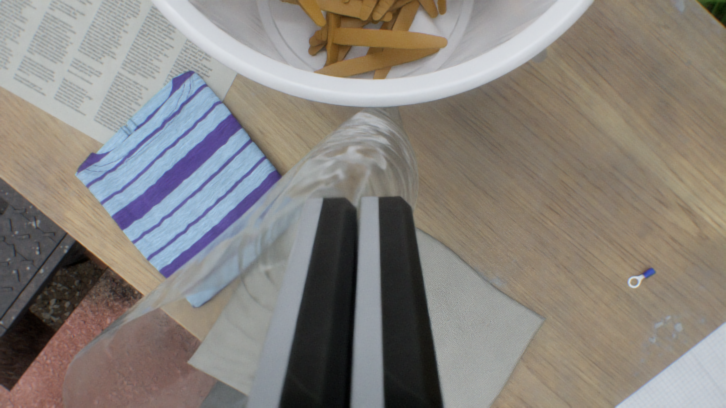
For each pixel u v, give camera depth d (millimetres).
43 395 1444
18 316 1431
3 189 1397
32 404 1446
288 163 526
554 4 260
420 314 64
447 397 546
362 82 262
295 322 62
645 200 529
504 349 541
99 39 515
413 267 74
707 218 530
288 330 61
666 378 544
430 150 525
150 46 516
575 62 517
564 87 519
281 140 524
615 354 543
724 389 545
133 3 512
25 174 528
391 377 53
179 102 512
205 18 260
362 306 65
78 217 531
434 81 260
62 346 1431
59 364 1436
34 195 529
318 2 473
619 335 541
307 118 522
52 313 1775
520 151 525
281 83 259
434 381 54
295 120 522
